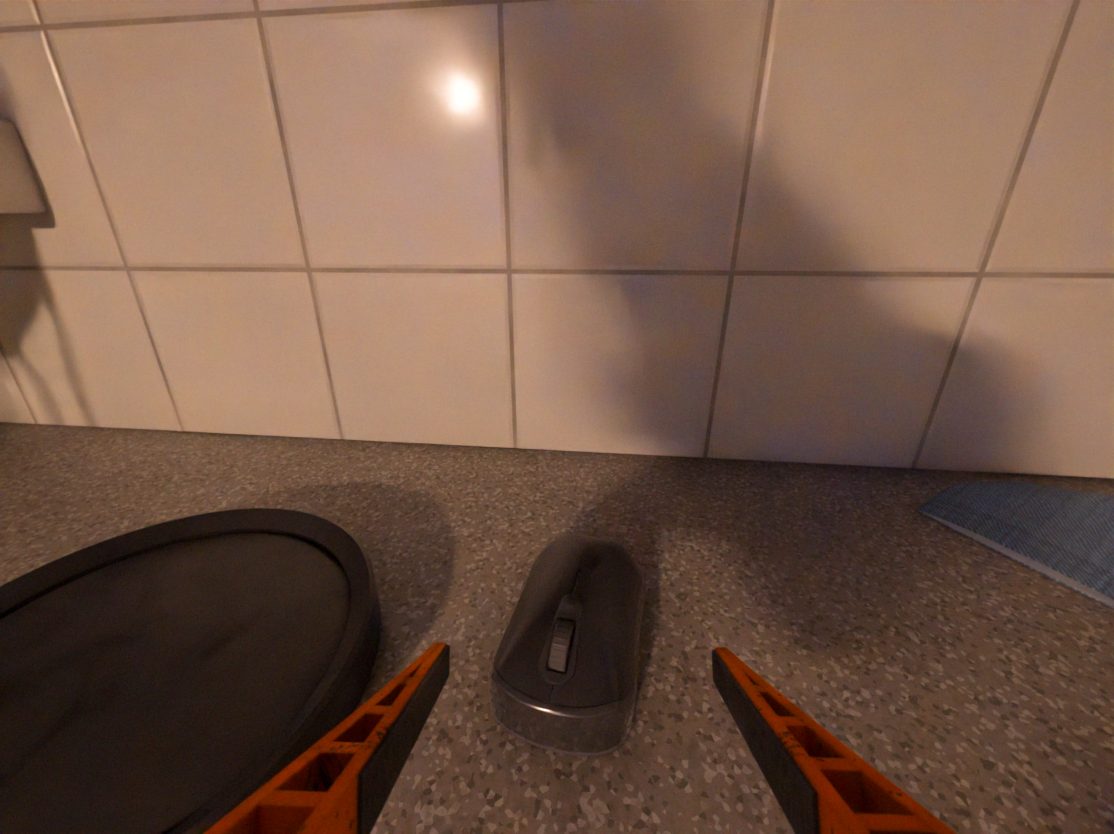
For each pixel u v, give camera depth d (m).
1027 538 0.256
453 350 0.345
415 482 0.325
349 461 0.354
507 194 0.299
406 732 0.111
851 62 0.252
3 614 0.200
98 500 0.307
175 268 0.346
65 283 0.362
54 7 0.288
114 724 0.155
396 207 0.310
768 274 0.299
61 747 0.148
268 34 0.280
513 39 0.266
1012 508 0.273
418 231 0.315
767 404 0.332
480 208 0.304
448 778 0.153
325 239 0.324
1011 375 0.305
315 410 0.380
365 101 0.288
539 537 0.269
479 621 0.213
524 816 0.144
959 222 0.275
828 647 0.199
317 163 0.305
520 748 0.162
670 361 0.329
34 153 0.325
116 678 0.170
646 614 0.216
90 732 0.153
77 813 0.132
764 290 0.303
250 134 0.303
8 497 0.311
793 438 0.340
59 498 0.309
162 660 0.177
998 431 0.320
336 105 0.291
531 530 0.275
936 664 0.191
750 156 0.275
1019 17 0.237
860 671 0.189
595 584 0.188
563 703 0.154
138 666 0.175
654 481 0.325
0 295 0.373
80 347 0.383
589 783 0.152
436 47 0.272
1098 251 0.272
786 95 0.261
